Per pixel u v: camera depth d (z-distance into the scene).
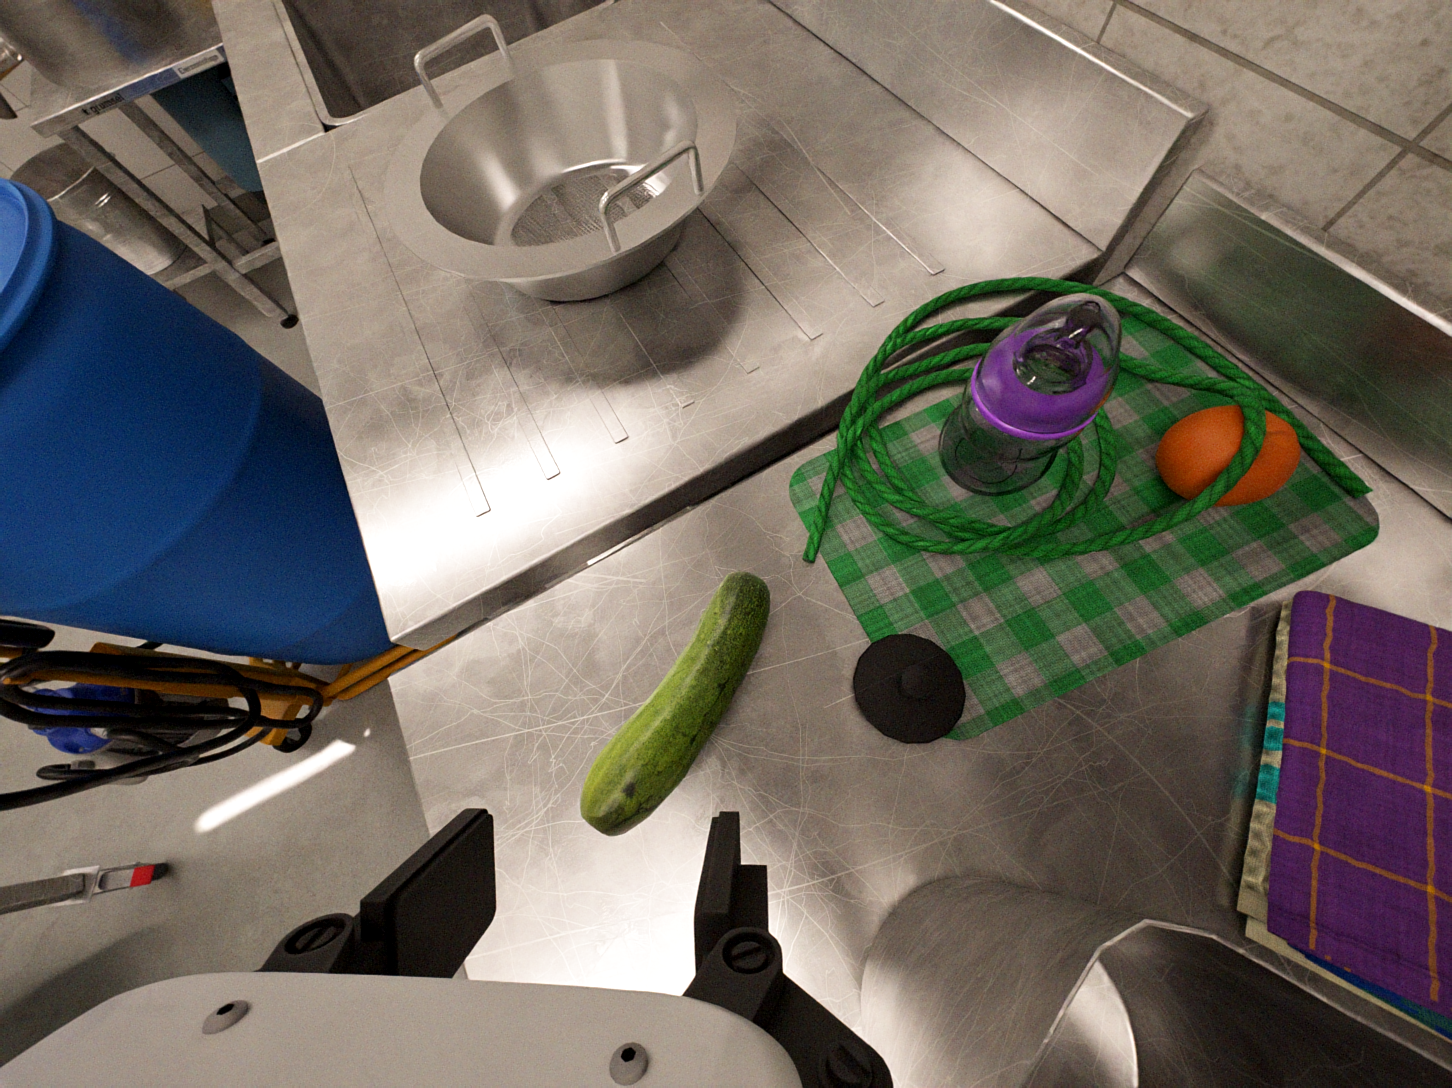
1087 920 0.135
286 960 0.093
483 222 0.499
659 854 0.297
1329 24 0.275
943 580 0.335
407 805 1.169
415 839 1.140
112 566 0.682
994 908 0.183
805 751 0.308
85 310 0.603
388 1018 0.064
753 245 0.470
